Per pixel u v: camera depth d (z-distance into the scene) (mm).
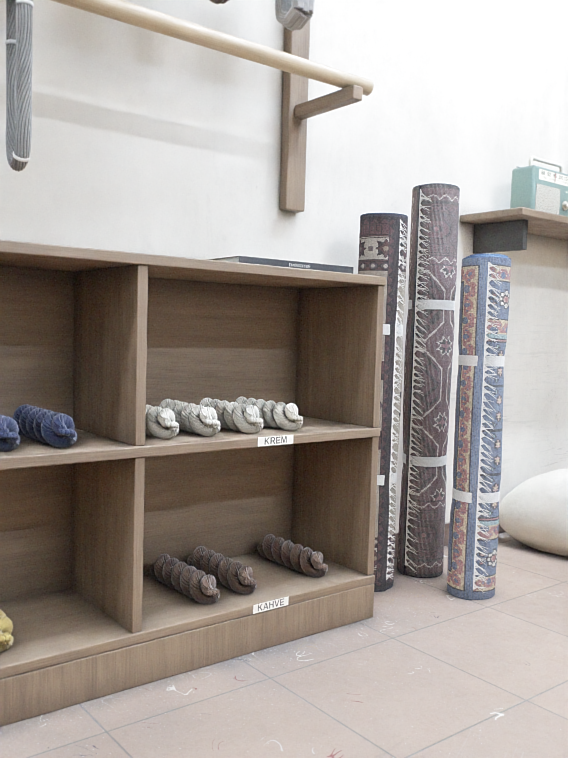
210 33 1446
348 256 2003
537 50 2450
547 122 2512
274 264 1523
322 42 1897
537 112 2474
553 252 2587
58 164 1503
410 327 1996
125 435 1353
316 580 1665
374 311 1676
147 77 1609
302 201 1853
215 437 1464
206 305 1724
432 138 2172
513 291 2463
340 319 1765
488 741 1207
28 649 1268
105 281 1408
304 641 1577
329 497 1807
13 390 1466
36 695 1239
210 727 1225
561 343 2657
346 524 1761
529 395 2560
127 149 1592
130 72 1584
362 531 1719
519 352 2507
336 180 1958
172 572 1555
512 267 2450
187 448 1384
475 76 2269
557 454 2692
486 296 1800
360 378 1715
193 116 1684
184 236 1692
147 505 1666
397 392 1888
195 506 1744
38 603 1479
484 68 2292
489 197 2351
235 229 1775
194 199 1701
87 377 1481
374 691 1365
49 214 1499
